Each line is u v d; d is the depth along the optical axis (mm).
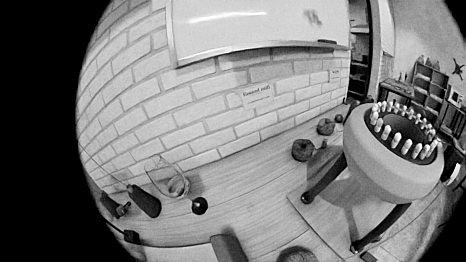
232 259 100
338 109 739
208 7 215
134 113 202
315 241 177
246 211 269
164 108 272
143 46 157
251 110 453
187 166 382
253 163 433
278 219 246
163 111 272
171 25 179
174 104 289
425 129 112
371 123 159
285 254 156
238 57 348
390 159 94
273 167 411
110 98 113
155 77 222
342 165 178
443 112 779
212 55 288
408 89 1061
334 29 485
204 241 164
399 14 1017
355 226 174
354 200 241
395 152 101
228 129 432
